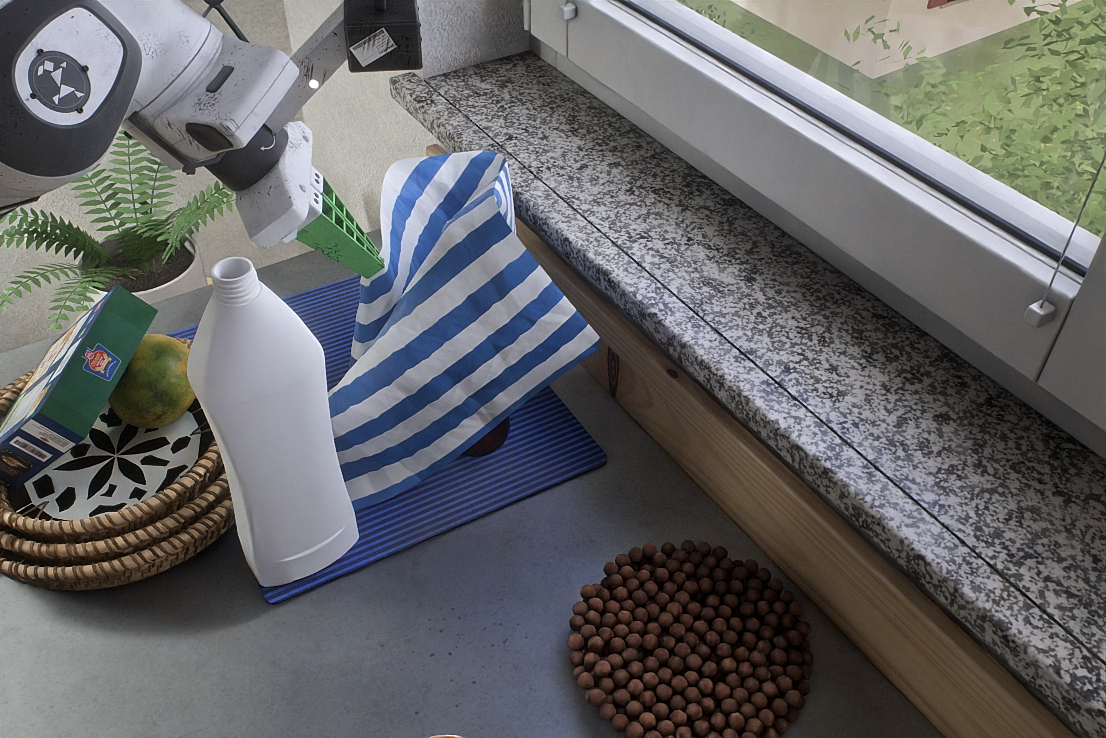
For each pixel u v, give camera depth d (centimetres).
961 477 68.3
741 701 69.5
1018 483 67.9
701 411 82.0
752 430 80.6
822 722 70.7
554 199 93.4
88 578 75.0
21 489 82.5
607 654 73.3
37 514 80.5
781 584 76.5
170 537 78.7
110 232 150.3
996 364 74.4
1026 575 62.3
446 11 108.1
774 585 76.4
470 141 101.2
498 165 86.6
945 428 71.7
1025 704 62.4
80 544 75.3
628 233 89.4
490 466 88.0
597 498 85.7
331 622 76.6
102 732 69.9
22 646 74.9
